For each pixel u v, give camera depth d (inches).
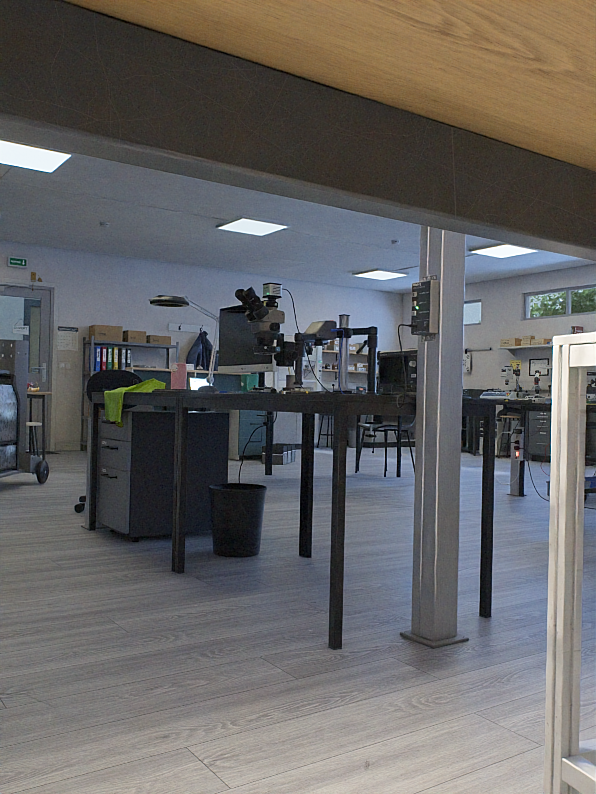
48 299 373.00
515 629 93.82
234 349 147.38
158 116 11.85
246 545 132.65
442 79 13.42
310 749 60.22
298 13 11.25
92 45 11.24
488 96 14.11
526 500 221.96
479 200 16.02
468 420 429.67
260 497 133.98
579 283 391.41
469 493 236.03
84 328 383.21
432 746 61.26
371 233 328.24
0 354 229.13
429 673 77.81
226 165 12.56
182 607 100.10
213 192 268.89
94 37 11.26
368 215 296.70
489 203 16.20
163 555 132.69
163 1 11.00
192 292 417.58
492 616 99.34
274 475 277.65
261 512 134.85
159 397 127.07
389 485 253.36
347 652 83.72
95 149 11.76
